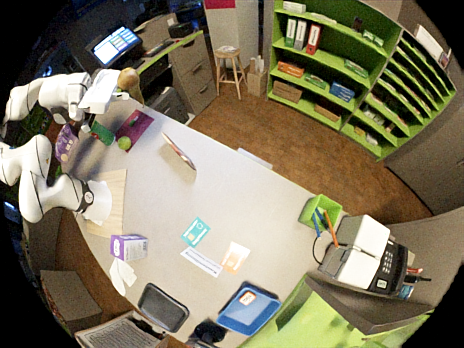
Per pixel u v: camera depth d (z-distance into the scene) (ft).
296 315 0.707
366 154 4.759
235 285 1.072
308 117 5.469
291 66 4.105
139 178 1.502
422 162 2.588
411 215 3.497
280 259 1.143
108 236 1.214
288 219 1.273
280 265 1.121
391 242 0.959
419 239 0.903
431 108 1.456
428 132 1.930
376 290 0.666
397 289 0.520
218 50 4.226
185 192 1.419
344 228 1.071
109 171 1.569
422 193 3.206
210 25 4.705
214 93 5.784
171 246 1.224
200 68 4.271
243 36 5.110
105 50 1.697
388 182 4.239
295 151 4.963
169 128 1.726
